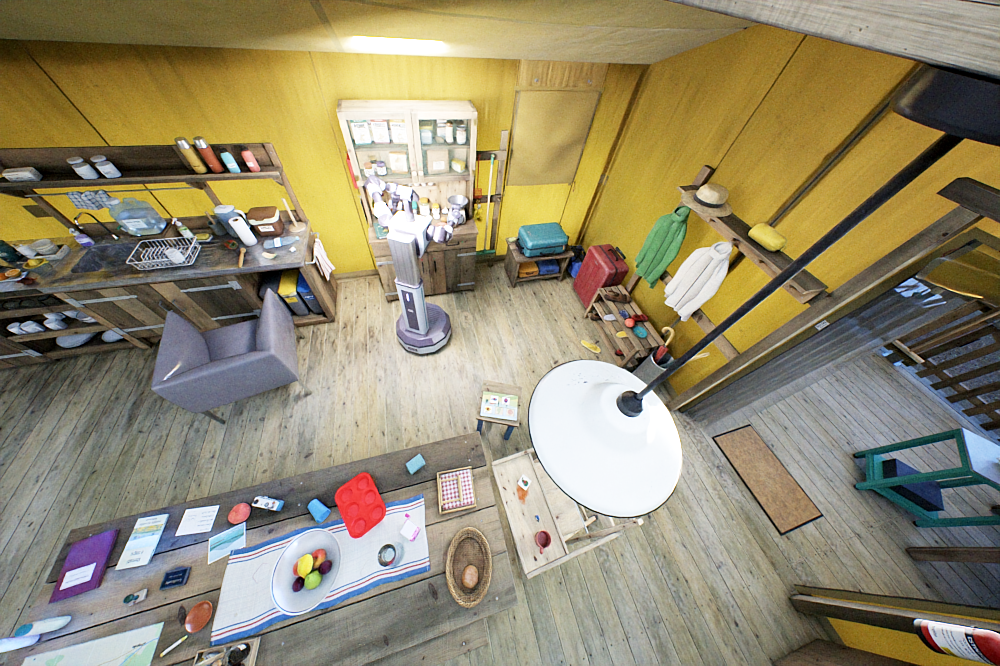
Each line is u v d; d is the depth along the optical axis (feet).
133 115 6.585
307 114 7.348
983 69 0.492
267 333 7.123
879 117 4.589
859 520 7.754
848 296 4.988
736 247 6.540
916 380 10.715
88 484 6.927
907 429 9.475
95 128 6.593
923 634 4.477
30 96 6.003
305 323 9.989
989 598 6.948
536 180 10.278
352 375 9.129
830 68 5.026
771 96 5.863
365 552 4.675
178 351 6.759
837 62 4.937
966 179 3.828
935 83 0.533
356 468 5.391
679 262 8.465
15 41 5.443
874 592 6.836
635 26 5.503
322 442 7.884
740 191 6.655
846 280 5.225
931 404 10.132
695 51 7.158
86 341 8.713
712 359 7.925
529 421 2.005
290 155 7.937
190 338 7.141
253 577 4.398
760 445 8.734
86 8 4.296
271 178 7.489
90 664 3.786
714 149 7.060
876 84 4.569
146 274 7.301
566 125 9.051
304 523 4.841
